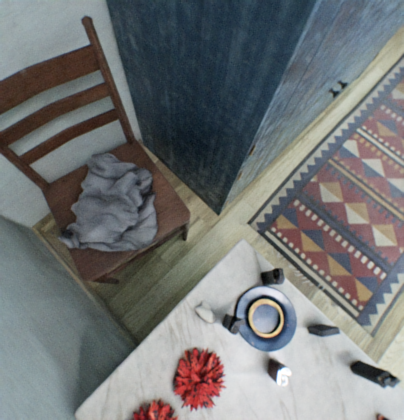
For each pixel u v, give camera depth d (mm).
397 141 1568
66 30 769
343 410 515
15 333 578
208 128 854
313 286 1322
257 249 1369
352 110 1623
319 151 1537
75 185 967
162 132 1174
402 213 1439
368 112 1621
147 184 903
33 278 881
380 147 1554
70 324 842
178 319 556
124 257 897
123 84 1090
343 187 1474
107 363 842
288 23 431
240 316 548
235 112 694
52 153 1070
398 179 1497
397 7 911
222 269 587
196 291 573
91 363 756
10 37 679
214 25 546
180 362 519
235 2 475
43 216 1328
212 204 1354
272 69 516
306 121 1304
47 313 772
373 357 1236
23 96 679
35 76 656
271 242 1376
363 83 1691
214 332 550
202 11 544
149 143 1424
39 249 1167
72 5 733
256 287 564
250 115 658
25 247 1044
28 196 1144
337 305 1298
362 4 565
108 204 873
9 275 761
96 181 860
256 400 517
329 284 1322
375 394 524
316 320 561
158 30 694
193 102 812
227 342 545
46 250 1241
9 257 854
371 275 1339
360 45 902
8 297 667
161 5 620
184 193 1449
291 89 635
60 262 1272
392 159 1533
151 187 926
